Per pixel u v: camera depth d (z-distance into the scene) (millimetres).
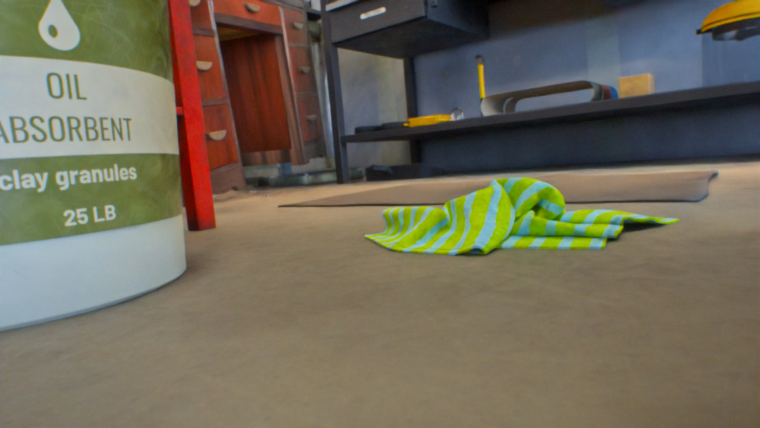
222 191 1661
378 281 392
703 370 200
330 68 2227
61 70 349
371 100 2961
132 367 255
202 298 385
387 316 302
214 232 814
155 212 423
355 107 3045
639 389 189
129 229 397
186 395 217
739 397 177
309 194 1664
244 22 1844
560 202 539
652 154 2078
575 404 182
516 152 2445
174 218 458
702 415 168
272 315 325
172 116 465
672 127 2020
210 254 594
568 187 1029
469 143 2597
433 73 2675
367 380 217
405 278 394
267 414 194
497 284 353
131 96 397
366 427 179
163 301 387
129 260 398
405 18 1951
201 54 1592
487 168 2553
